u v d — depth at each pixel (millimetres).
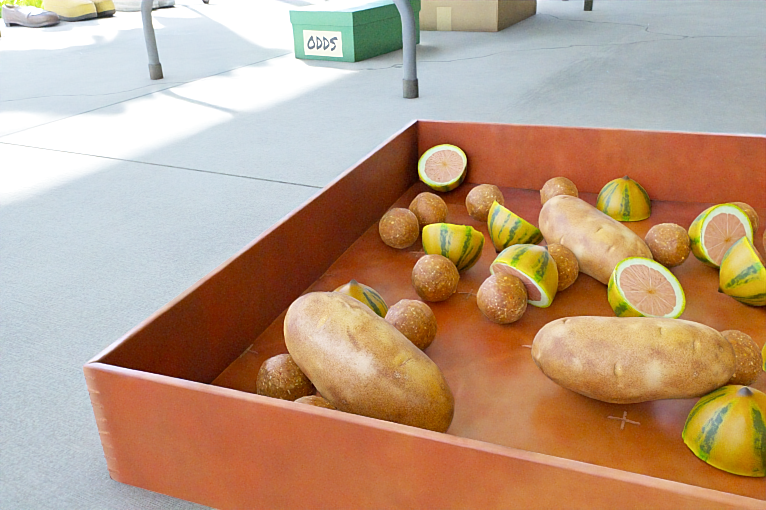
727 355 453
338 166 1029
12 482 459
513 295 577
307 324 459
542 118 1226
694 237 660
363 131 1196
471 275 684
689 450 451
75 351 600
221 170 1034
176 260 758
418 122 913
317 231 679
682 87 1397
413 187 916
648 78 1484
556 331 486
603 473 322
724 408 435
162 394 405
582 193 870
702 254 656
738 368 483
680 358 449
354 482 379
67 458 478
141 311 659
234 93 1513
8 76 1809
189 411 403
